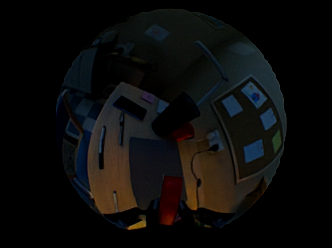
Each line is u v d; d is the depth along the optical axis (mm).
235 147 290
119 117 226
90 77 342
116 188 106
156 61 790
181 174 262
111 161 144
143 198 122
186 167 334
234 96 344
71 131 228
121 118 219
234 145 299
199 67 695
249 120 246
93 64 239
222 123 393
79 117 383
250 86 226
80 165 114
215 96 485
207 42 458
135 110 281
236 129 312
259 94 170
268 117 118
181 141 410
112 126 194
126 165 171
